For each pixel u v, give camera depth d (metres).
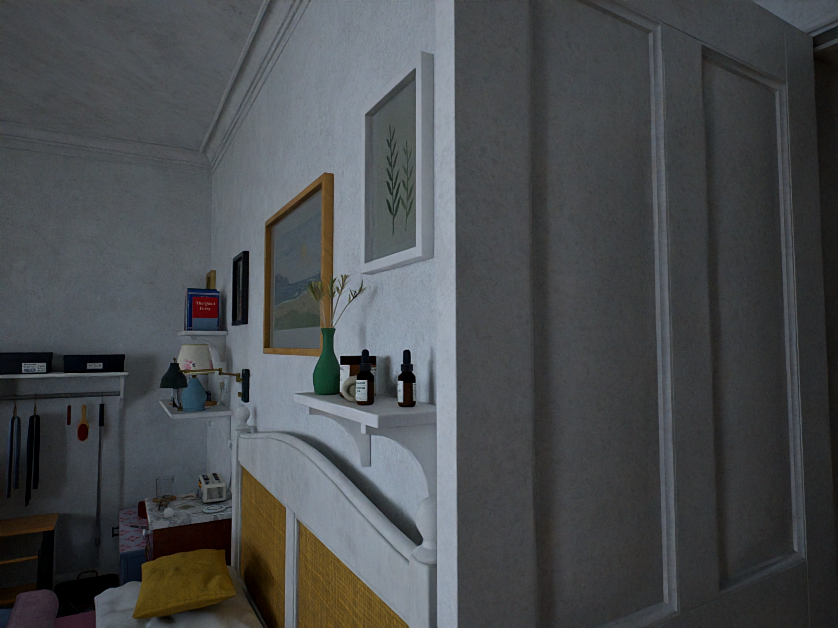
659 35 0.855
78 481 3.252
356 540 1.158
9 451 2.950
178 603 1.612
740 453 0.919
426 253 1.053
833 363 1.192
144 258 3.483
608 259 0.770
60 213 3.279
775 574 0.948
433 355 1.054
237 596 1.860
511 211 0.673
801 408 1.023
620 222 0.788
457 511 0.609
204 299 2.997
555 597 0.692
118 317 3.396
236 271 2.778
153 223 3.518
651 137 0.846
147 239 3.496
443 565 0.626
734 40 0.966
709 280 0.900
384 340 1.250
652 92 0.849
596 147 0.769
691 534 0.830
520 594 0.650
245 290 2.563
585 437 0.728
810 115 1.103
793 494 1.011
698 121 0.896
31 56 2.414
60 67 2.510
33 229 3.211
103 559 3.292
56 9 2.076
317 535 1.396
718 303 0.916
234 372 2.823
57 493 3.200
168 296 3.538
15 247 3.165
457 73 0.640
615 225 0.782
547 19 0.737
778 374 0.998
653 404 0.816
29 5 2.052
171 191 3.579
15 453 2.965
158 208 3.537
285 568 1.628
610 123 0.787
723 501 0.895
